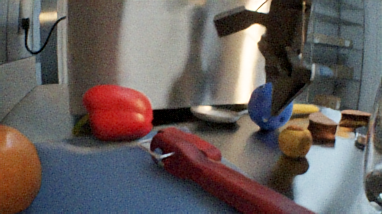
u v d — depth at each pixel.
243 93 0.514
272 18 0.327
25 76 0.642
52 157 0.281
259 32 0.497
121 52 0.409
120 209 0.196
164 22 0.424
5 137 0.157
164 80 0.447
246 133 0.389
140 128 0.316
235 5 0.465
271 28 0.333
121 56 0.410
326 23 3.550
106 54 0.401
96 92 0.304
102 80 0.407
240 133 0.388
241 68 0.499
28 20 0.709
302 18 0.308
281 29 0.321
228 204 0.195
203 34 0.454
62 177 0.238
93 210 0.191
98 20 0.384
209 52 0.466
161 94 0.450
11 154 0.153
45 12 1.926
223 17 0.329
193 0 0.433
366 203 0.192
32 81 0.745
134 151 0.311
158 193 0.222
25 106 0.522
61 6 2.244
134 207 0.200
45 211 0.181
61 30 2.299
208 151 0.247
